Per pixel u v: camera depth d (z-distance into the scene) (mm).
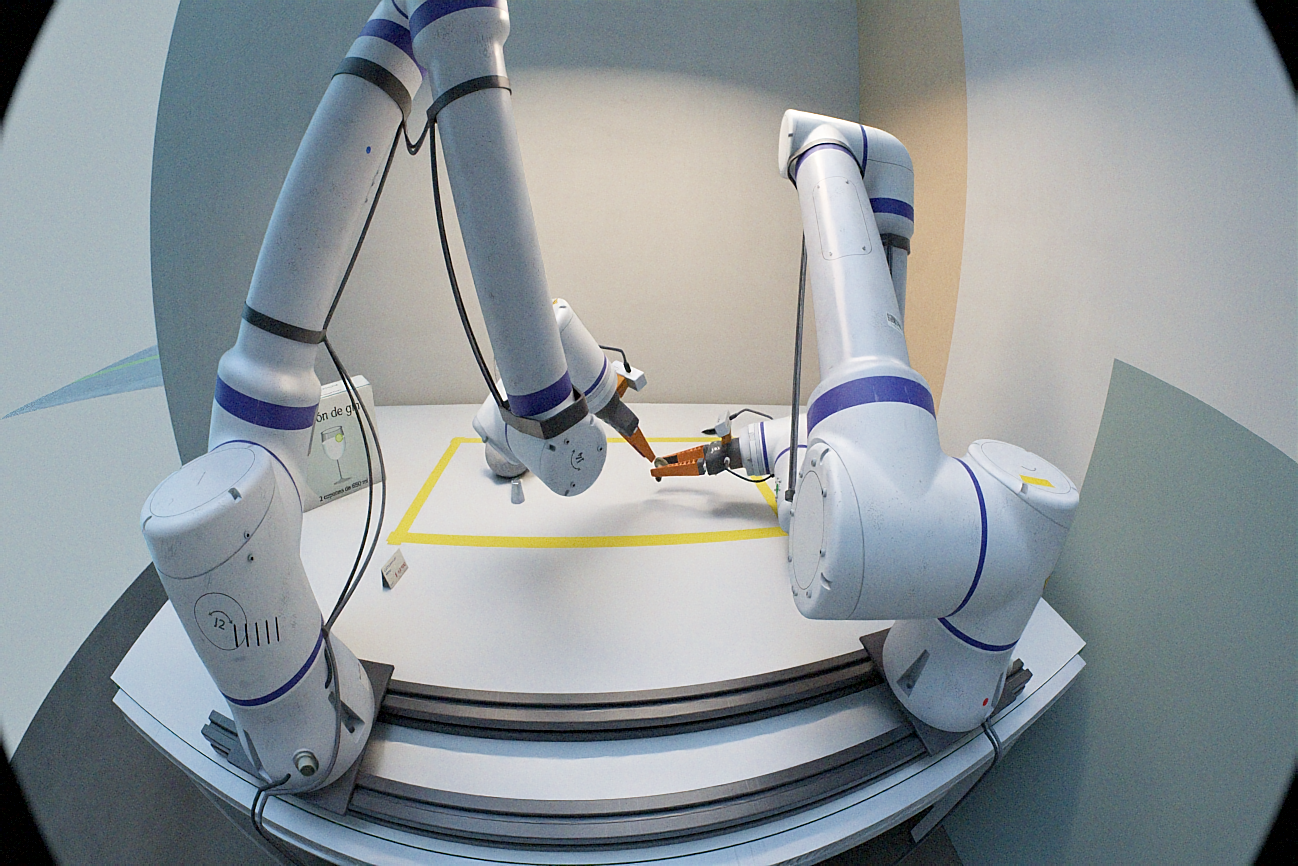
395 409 1330
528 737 398
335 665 296
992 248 769
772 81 1201
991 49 577
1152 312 332
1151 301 330
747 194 1343
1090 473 513
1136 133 262
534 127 1172
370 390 813
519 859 276
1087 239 470
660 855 297
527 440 494
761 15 1101
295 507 325
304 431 374
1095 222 438
